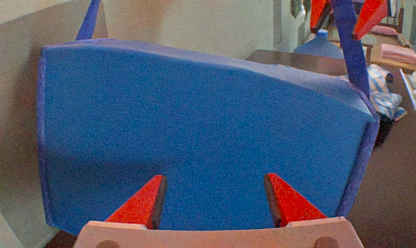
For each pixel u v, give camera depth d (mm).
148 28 478
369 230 318
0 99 257
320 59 894
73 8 327
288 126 156
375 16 172
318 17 193
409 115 556
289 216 96
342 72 789
